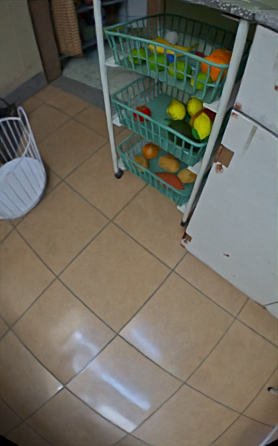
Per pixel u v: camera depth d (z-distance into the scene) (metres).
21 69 1.199
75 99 1.396
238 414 0.615
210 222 0.595
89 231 0.986
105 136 1.228
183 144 0.617
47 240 0.966
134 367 0.742
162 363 0.749
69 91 1.446
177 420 0.626
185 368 0.737
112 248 0.954
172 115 0.738
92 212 1.026
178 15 0.536
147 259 0.935
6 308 0.822
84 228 0.992
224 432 0.575
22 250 0.942
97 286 0.884
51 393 0.668
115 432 0.597
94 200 1.052
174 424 0.617
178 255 0.942
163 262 0.931
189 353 0.765
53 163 1.150
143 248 0.955
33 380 0.688
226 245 0.619
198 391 0.689
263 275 0.583
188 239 0.761
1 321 0.793
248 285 0.692
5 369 0.693
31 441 0.521
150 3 0.572
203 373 0.723
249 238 0.518
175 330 0.808
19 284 0.874
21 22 0.912
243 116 0.309
